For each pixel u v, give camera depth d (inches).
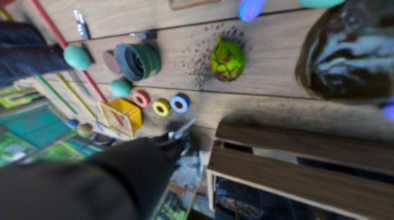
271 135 9.86
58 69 14.62
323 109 8.58
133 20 9.40
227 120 12.64
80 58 12.69
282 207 9.24
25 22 14.24
